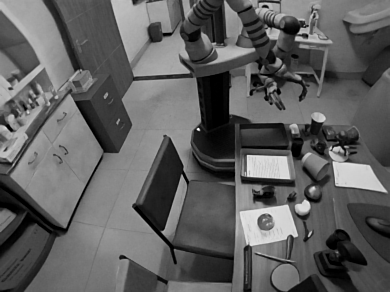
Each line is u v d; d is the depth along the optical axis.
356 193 0.844
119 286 0.653
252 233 0.829
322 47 2.046
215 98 1.764
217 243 1.108
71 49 2.282
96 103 1.942
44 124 1.487
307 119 2.277
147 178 0.964
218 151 1.799
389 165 1.692
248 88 2.621
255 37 0.866
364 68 2.614
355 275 0.663
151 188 0.947
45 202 1.475
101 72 2.606
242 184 0.993
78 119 1.879
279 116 2.375
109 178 2.112
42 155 1.471
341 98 2.448
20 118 1.399
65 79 2.245
